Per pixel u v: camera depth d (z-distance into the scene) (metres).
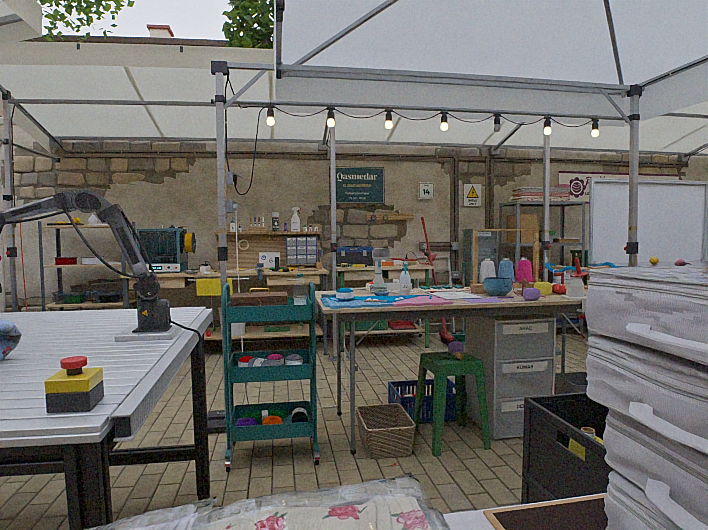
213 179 4.677
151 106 3.925
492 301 2.277
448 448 2.318
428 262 5.098
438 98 2.948
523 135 4.878
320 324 4.756
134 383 0.868
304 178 4.831
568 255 5.368
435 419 2.243
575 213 5.354
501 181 5.192
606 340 0.467
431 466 2.134
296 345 4.624
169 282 3.962
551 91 3.071
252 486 1.969
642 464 0.423
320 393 3.179
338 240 4.936
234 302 2.093
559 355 4.100
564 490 1.058
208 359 4.101
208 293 3.938
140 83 3.588
